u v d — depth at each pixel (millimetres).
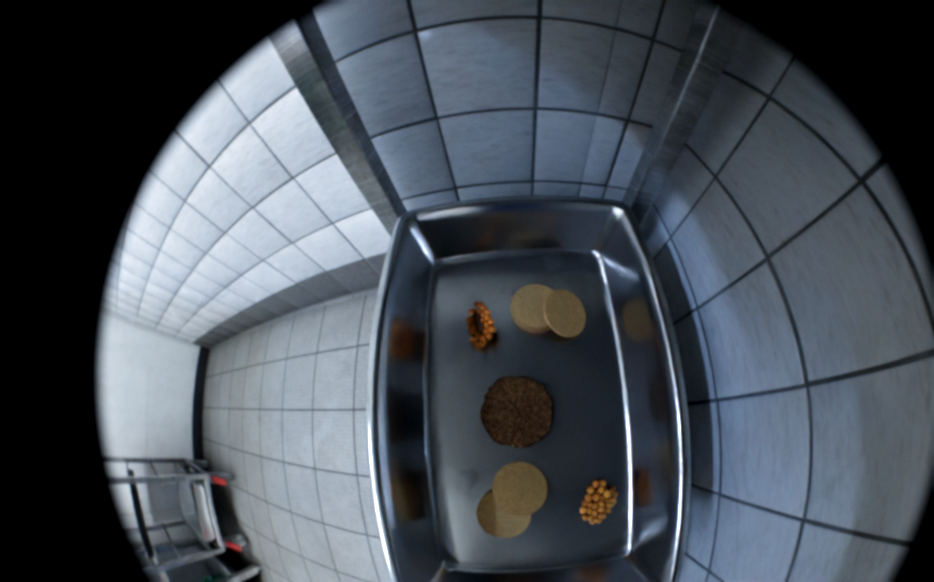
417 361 282
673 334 209
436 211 242
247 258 295
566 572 237
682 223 281
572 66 119
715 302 255
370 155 178
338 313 626
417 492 241
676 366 203
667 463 207
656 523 210
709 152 160
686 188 239
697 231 253
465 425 288
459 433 287
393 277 228
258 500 488
